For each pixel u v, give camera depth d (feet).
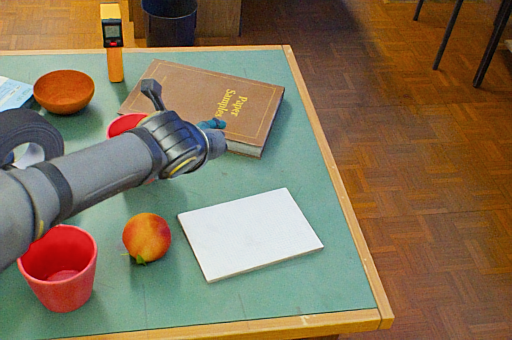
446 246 6.815
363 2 10.781
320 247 3.383
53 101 4.113
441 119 8.495
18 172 1.714
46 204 1.709
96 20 9.676
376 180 7.503
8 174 1.673
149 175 2.108
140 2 8.974
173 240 3.374
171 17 8.983
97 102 4.198
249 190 3.698
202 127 2.736
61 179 1.771
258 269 3.275
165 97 4.113
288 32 9.856
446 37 8.980
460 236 6.940
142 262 3.175
